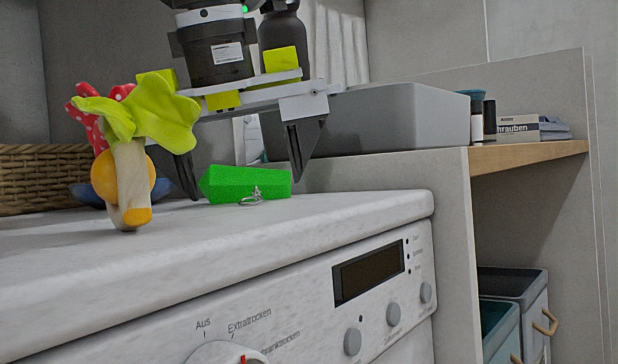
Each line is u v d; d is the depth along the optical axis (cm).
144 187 26.7
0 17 74.2
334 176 50.9
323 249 29.9
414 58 159.5
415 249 41.6
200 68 42.9
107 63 70.0
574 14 140.9
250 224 27.6
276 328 26.5
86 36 72.2
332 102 55.6
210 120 46.2
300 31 74.4
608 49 137.0
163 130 26.9
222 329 23.3
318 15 144.9
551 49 144.7
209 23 41.5
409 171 46.4
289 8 73.8
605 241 140.7
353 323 32.9
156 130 26.7
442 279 45.4
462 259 44.3
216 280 22.6
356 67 161.8
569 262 125.2
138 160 26.4
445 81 139.1
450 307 45.2
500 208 133.4
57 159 58.9
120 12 67.7
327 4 149.2
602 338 123.4
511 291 131.2
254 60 120.8
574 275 124.8
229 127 58.3
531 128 81.4
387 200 37.6
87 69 72.6
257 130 69.8
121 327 19.4
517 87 129.0
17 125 75.5
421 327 43.8
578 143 105.7
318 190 52.1
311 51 141.0
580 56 120.7
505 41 151.4
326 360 30.1
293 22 73.8
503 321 91.1
